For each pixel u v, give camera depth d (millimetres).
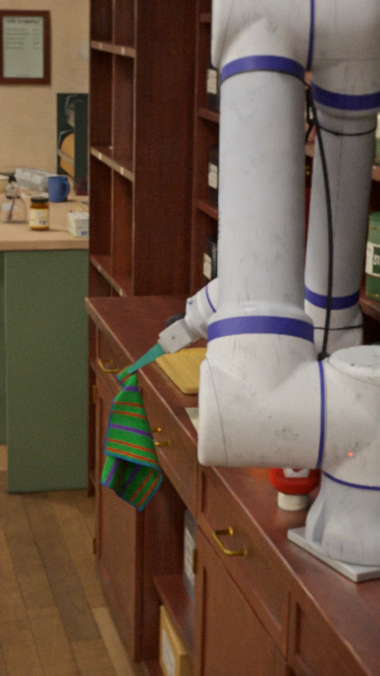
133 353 3198
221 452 1971
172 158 3830
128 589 3487
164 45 3751
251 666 2362
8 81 6284
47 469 4876
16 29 6246
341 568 1987
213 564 2577
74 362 4806
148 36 3736
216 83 3543
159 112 3791
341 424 1950
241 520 2253
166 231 3875
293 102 2087
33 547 4392
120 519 3565
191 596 3202
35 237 4705
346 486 1990
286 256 2025
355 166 2248
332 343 2438
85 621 3879
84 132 5838
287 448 1964
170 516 3327
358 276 2385
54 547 4395
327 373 1979
